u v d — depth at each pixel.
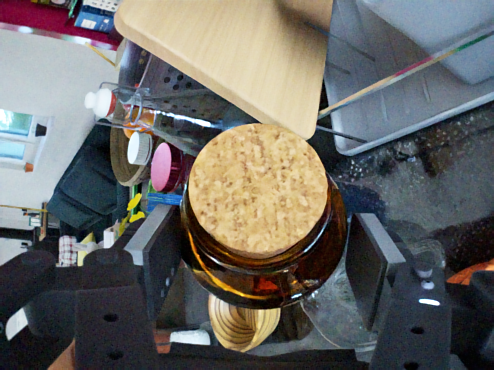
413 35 0.209
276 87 0.275
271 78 0.274
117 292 0.062
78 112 2.035
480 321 0.070
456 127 0.289
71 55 1.501
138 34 0.219
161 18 0.229
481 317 0.070
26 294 0.068
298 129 0.276
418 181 0.317
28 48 1.385
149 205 0.375
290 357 0.057
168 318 0.679
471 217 0.270
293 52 0.300
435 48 0.221
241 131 0.098
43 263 0.077
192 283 0.618
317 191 0.091
